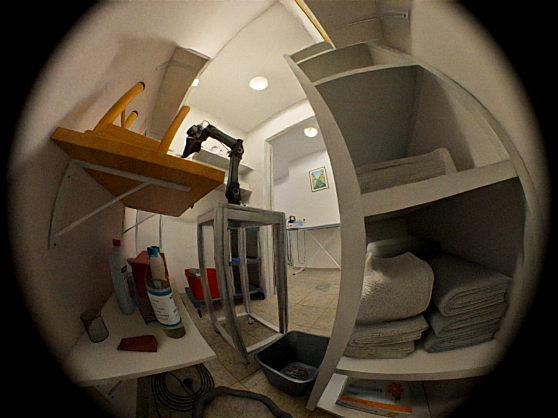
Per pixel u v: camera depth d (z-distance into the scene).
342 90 0.214
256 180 1.647
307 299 1.144
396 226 0.624
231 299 0.356
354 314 0.100
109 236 0.143
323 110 0.180
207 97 1.115
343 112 0.302
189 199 0.359
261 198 1.516
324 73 0.321
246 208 0.497
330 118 0.170
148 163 0.130
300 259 2.585
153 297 0.121
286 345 0.308
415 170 0.109
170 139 0.204
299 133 2.173
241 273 0.802
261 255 1.383
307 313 0.841
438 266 0.080
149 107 0.232
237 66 0.735
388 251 0.314
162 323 0.101
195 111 1.239
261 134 1.787
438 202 0.169
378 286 0.129
